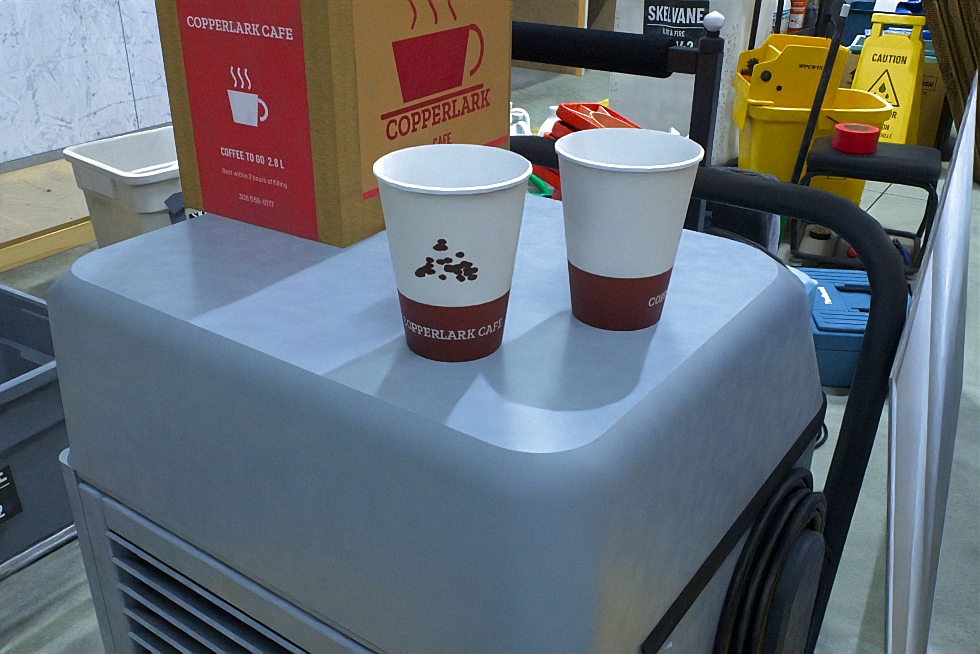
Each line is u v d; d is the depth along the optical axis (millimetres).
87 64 3610
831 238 2925
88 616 1540
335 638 577
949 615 1561
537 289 635
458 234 494
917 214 3399
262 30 661
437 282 511
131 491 671
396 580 522
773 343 634
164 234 723
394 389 511
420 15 708
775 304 640
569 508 449
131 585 744
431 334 532
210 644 685
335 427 508
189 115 737
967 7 3478
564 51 1038
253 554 602
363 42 661
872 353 869
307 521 553
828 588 924
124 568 722
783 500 750
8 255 2836
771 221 2361
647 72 1000
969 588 1621
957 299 1723
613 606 501
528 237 725
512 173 542
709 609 670
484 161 554
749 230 2357
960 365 2045
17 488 1558
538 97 5085
